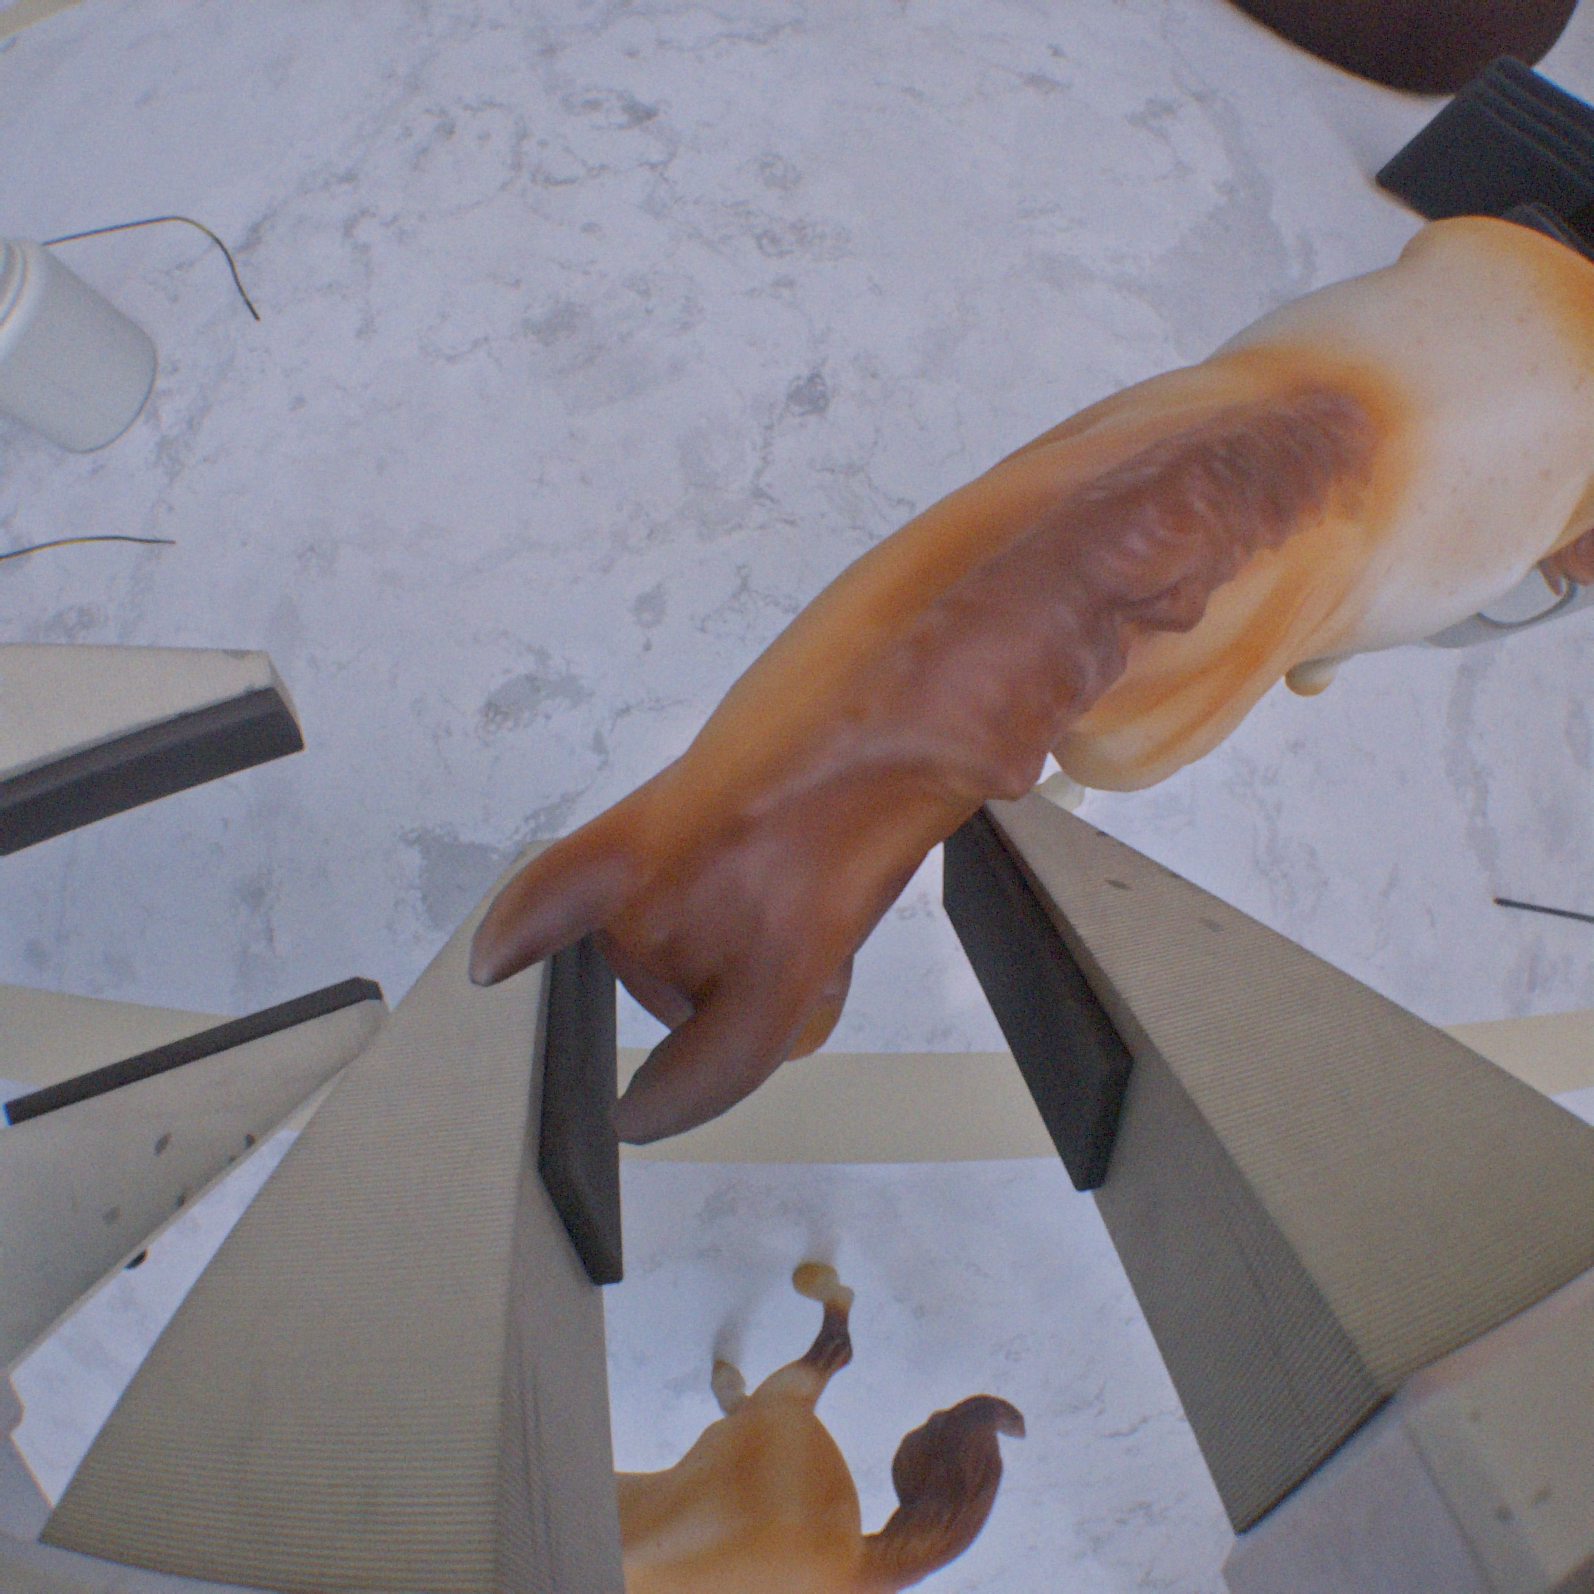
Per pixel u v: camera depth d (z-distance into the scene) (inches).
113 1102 2.02
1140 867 2.39
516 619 9.66
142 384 8.85
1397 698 10.79
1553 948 11.13
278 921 9.37
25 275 6.31
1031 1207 10.26
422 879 9.55
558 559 9.71
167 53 8.93
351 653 9.46
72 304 7.09
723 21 9.86
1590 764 11.22
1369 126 10.93
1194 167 10.55
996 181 10.24
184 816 9.24
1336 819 10.68
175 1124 2.09
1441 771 10.87
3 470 8.86
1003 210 10.24
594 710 9.75
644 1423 9.78
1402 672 10.80
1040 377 10.28
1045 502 2.10
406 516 9.52
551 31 9.62
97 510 9.06
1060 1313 10.31
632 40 9.74
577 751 9.74
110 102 8.84
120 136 8.91
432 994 2.11
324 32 9.25
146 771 2.44
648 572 9.81
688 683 9.86
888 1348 10.09
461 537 9.59
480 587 9.62
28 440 8.90
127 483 9.11
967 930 2.89
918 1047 10.12
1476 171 9.36
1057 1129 2.24
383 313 9.46
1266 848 10.56
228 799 9.30
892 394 10.09
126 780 2.42
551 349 9.68
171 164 9.04
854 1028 10.04
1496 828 10.98
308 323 9.35
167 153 9.03
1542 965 11.10
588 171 9.70
